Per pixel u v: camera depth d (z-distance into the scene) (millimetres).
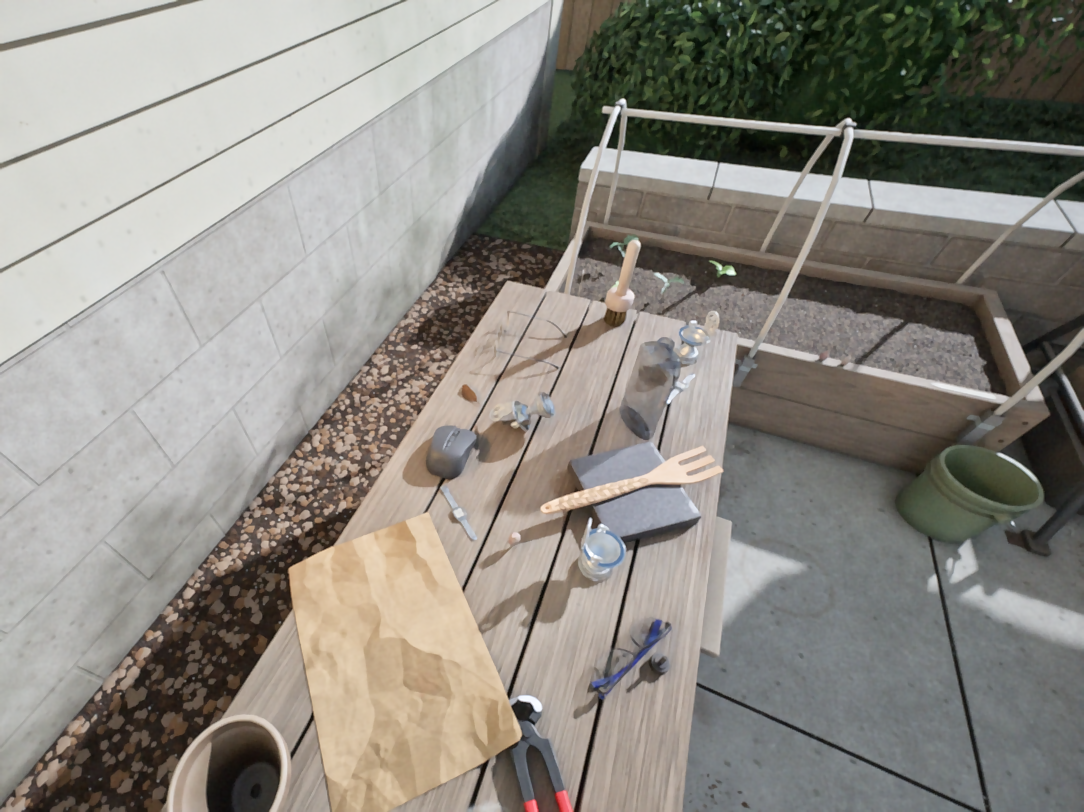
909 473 1454
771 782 993
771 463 1492
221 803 541
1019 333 1635
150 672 1164
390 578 724
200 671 1161
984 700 1078
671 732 588
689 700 609
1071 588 1228
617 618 706
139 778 1031
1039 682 1099
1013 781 989
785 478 1455
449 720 602
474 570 729
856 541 1320
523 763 559
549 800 550
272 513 1436
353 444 1595
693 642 653
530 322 1124
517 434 896
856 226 1612
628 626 669
